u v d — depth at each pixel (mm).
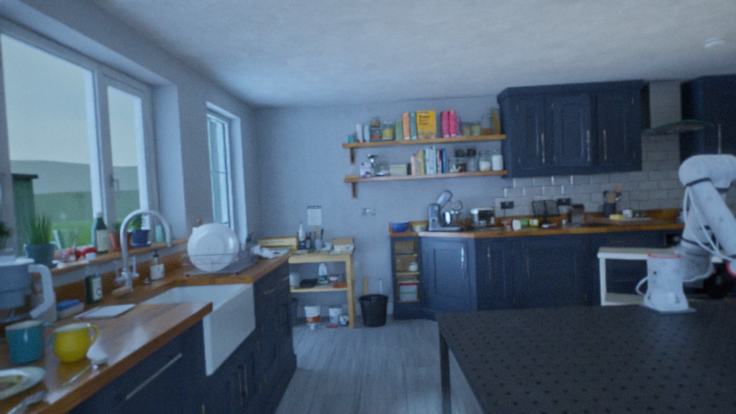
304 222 4440
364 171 4205
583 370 1175
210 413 1649
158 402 1301
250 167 4162
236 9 2084
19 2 1542
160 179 2733
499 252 3772
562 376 1145
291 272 4340
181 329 1402
